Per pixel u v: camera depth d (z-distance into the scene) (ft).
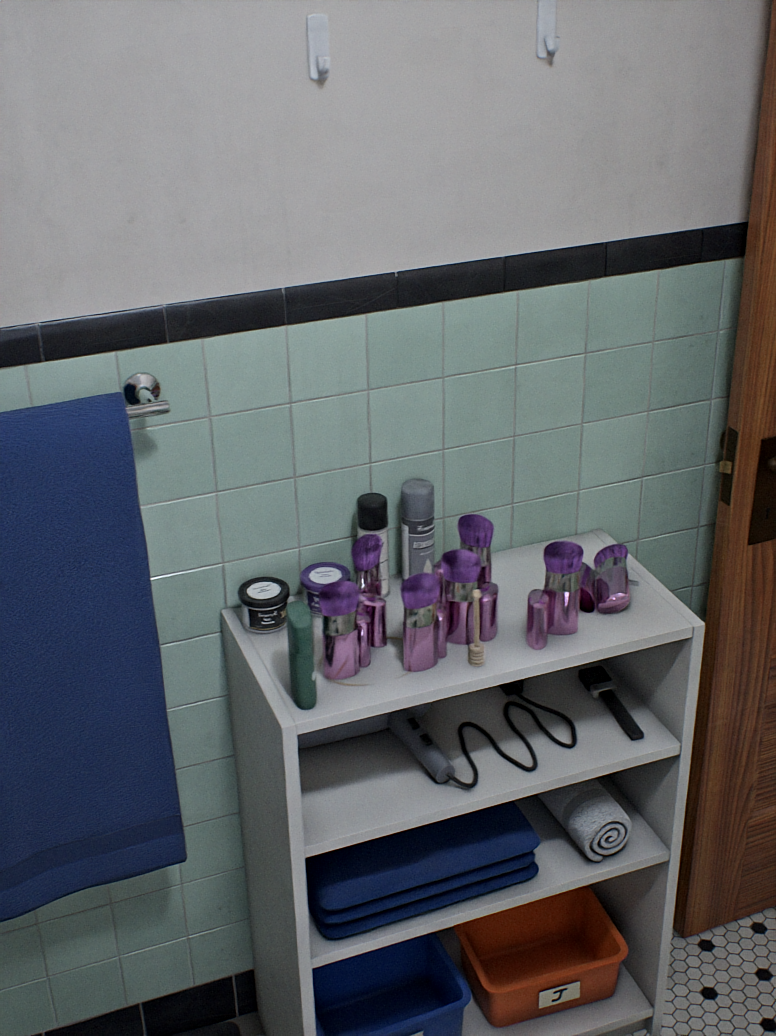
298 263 5.683
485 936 7.488
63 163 5.160
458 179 5.776
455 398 6.240
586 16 5.659
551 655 5.895
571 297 6.224
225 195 5.442
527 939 7.599
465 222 5.877
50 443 5.283
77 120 5.109
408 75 5.495
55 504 5.397
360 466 6.220
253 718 6.018
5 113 5.006
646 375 6.574
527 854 6.493
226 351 5.728
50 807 6.039
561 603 5.949
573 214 6.051
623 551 6.410
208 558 6.143
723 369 6.727
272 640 6.038
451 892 6.393
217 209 5.455
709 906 7.864
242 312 5.665
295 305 5.738
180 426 5.805
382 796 6.105
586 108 5.845
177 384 5.714
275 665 5.868
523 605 6.252
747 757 7.411
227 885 7.053
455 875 6.370
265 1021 7.339
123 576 5.641
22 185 5.141
